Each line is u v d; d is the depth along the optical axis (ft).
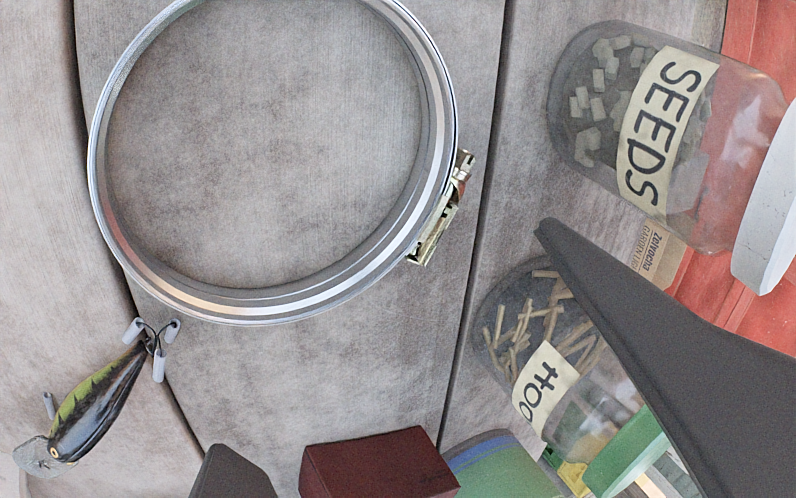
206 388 0.560
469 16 0.466
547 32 0.524
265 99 0.415
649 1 0.576
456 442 0.991
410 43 0.407
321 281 0.524
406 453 0.778
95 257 0.398
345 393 0.699
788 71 4.201
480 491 0.893
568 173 0.680
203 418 0.585
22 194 0.322
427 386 0.796
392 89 0.473
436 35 0.462
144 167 0.385
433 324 0.708
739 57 4.909
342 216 0.528
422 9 0.438
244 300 0.479
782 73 4.311
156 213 0.415
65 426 0.379
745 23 4.593
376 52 0.442
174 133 0.385
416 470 0.748
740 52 4.862
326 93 0.442
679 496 6.583
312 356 0.621
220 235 0.464
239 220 0.467
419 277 0.639
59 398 0.444
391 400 0.768
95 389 0.410
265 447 0.683
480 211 0.656
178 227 0.435
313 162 0.475
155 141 0.379
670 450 6.862
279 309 0.488
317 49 0.412
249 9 0.360
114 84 0.287
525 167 0.627
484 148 0.575
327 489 0.654
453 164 0.482
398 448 0.784
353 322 0.624
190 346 0.514
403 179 0.541
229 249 0.478
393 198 0.549
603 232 0.819
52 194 0.342
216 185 0.434
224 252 0.476
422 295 0.661
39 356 0.405
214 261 0.476
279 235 0.500
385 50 0.446
